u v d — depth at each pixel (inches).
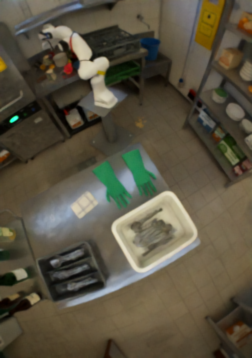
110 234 30.12
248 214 58.37
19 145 62.46
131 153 35.33
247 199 60.83
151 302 50.44
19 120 51.65
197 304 47.66
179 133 75.91
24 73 41.92
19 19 35.21
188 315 46.25
